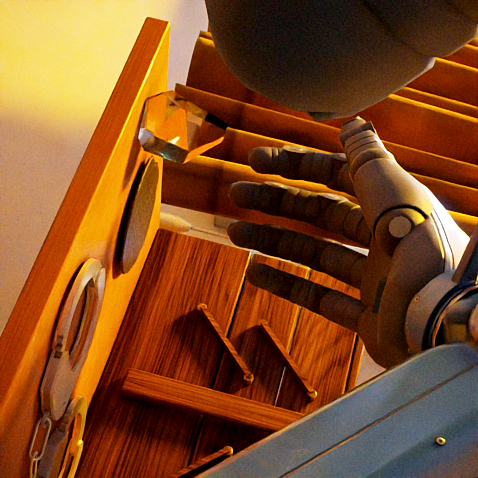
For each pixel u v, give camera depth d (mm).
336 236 1037
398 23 80
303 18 81
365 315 674
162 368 837
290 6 81
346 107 90
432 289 560
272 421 805
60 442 685
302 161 751
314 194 765
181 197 1045
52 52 1370
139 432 801
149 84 723
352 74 83
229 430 810
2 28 1387
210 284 891
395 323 583
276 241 763
